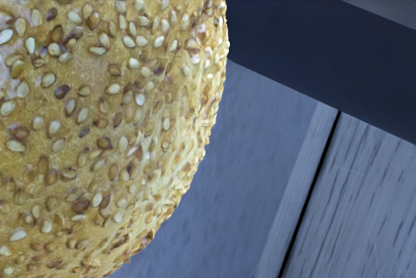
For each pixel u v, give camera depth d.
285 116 0.289
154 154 0.122
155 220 0.133
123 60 0.112
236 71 0.241
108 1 0.109
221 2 0.134
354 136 0.342
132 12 0.113
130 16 0.112
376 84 0.191
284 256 0.334
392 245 0.322
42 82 0.105
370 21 0.181
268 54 0.207
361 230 0.327
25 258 0.116
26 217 0.111
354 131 0.342
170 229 0.228
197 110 0.133
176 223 0.230
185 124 0.130
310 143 0.327
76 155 0.111
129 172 0.119
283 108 0.285
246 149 0.263
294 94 0.291
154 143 0.121
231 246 0.273
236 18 0.204
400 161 0.333
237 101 0.247
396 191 0.329
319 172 0.342
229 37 0.212
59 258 0.119
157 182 0.127
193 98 0.129
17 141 0.105
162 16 0.117
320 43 0.193
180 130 0.129
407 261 0.319
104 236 0.122
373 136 0.340
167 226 0.225
